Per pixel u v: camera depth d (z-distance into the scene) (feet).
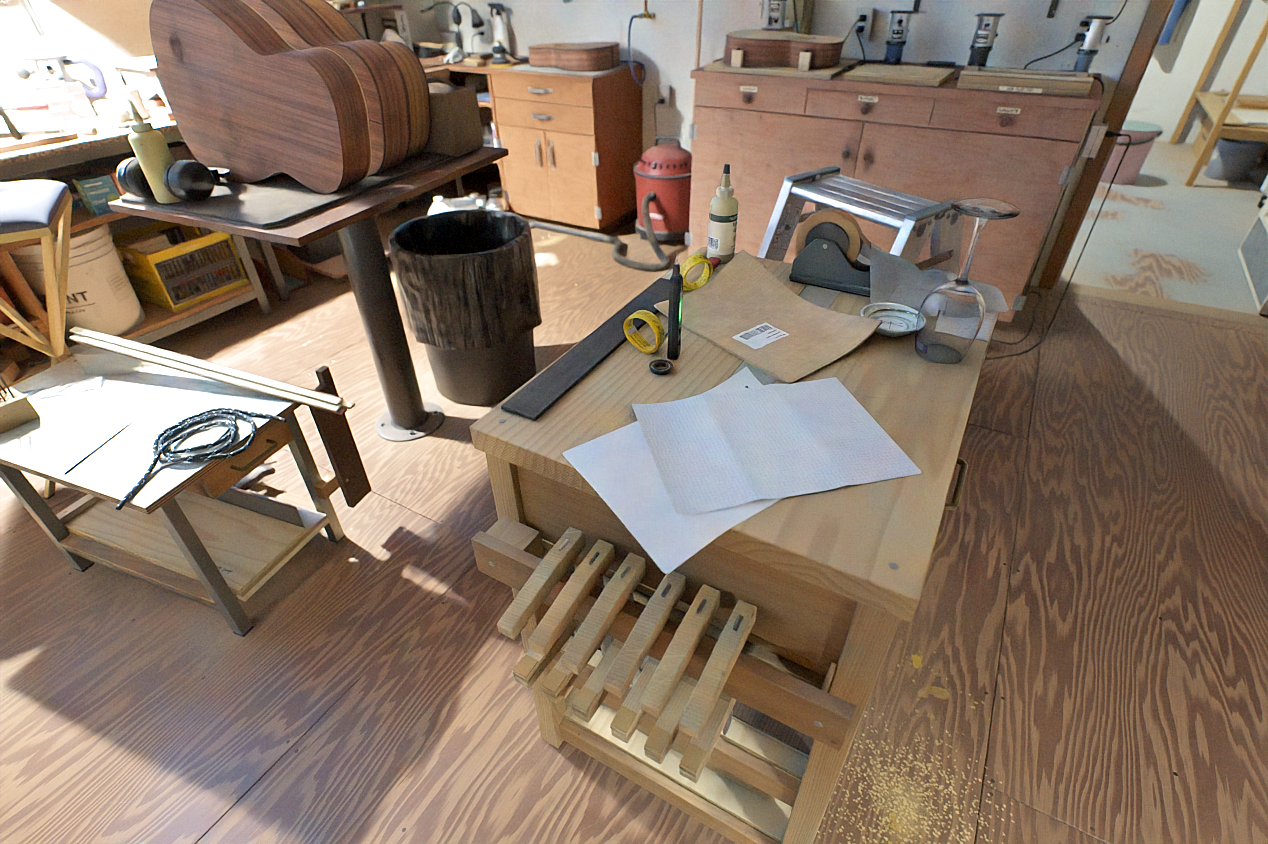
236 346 8.531
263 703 4.463
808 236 3.634
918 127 7.694
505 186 11.964
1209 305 9.181
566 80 10.058
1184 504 5.941
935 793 3.941
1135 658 4.669
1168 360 7.987
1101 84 7.378
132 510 5.379
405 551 5.580
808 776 2.825
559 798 3.942
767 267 3.945
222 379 4.851
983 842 3.724
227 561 4.915
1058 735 4.222
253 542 5.071
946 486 2.332
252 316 9.233
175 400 4.825
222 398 4.839
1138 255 10.674
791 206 5.897
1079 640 4.795
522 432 2.622
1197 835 3.741
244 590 4.740
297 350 8.428
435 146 5.901
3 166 6.383
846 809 3.874
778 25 8.928
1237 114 13.509
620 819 3.843
